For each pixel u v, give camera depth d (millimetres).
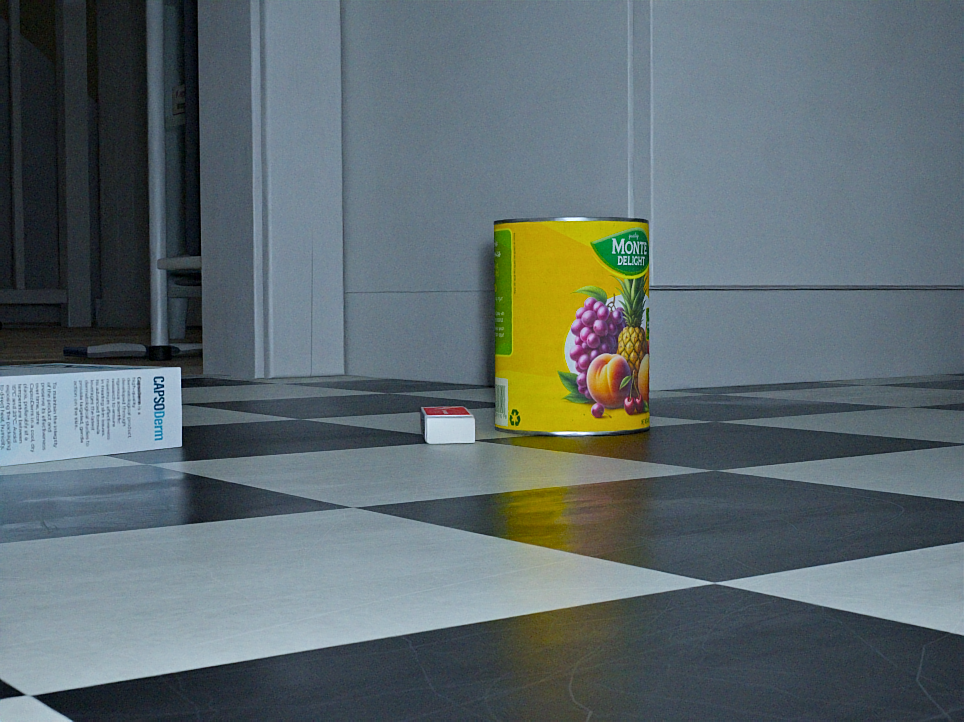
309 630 290
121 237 3685
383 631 288
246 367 1237
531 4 1047
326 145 1241
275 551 381
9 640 282
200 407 898
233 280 1251
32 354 1823
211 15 1269
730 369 1074
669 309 1037
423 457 606
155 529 419
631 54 969
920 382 1112
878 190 1088
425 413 678
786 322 1107
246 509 458
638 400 710
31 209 4697
